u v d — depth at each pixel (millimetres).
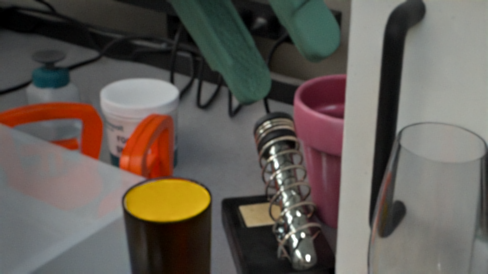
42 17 1268
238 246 709
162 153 792
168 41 1161
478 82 500
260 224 753
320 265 692
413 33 507
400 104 532
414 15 478
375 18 516
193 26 425
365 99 544
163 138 787
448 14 491
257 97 442
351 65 538
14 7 1286
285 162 686
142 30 1389
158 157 794
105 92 842
